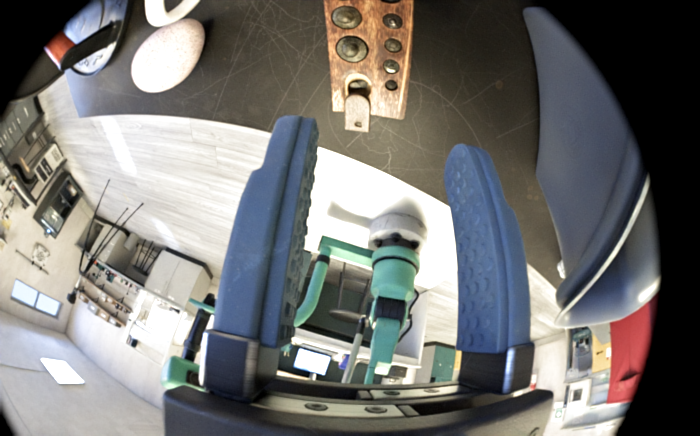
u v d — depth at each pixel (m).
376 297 0.431
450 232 0.450
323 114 0.164
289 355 2.034
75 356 1.978
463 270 0.051
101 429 1.033
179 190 1.592
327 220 0.553
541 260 0.206
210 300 0.379
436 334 3.194
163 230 2.466
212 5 0.068
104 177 1.621
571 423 0.810
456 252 0.055
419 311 1.957
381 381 2.094
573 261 0.068
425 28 0.070
